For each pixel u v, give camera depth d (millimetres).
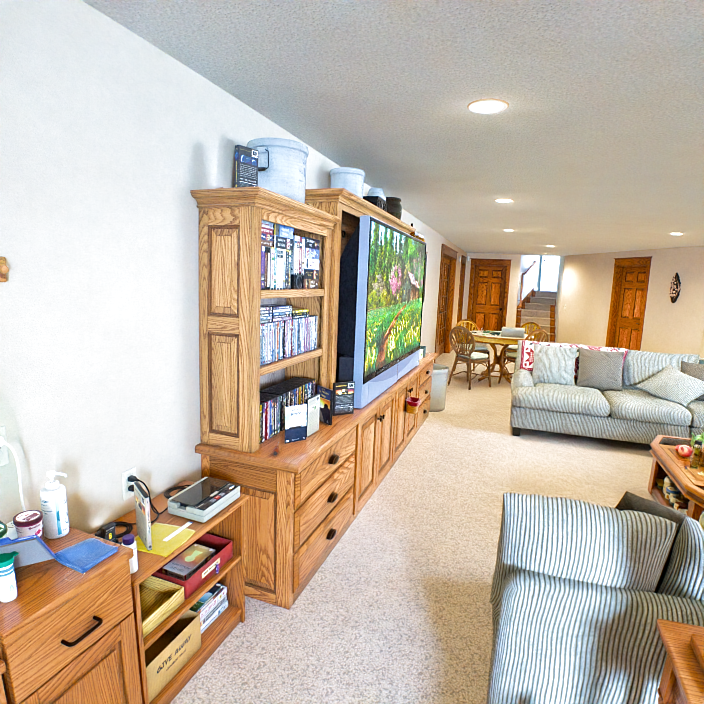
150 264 1709
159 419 1829
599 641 1164
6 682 871
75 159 1365
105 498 1597
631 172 3040
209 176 1980
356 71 1783
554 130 2334
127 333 1635
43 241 1298
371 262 2684
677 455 3013
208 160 1962
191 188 1880
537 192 3906
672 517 1283
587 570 1217
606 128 2244
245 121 2188
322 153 3013
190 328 1962
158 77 1640
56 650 964
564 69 1658
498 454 4075
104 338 1541
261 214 1879
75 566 1060
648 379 4558
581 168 3037
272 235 2039
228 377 1975
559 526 1258
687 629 1000
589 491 3359
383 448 3305
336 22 1430
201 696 1559
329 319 2664
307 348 2489
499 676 1289
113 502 1633
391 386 3379
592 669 1178
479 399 6044
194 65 1761
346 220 3240
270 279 2055
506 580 1296
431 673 1707
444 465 3786
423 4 1309
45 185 1284
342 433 2336
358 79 1857
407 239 3471
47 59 1236
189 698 1547
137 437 1723
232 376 1971
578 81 1748
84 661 1038
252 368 1927
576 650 1188
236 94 2053
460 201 4543
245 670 1687
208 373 2011
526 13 1318
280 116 2332
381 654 1796
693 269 7155
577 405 4283
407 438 4091
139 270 1661
